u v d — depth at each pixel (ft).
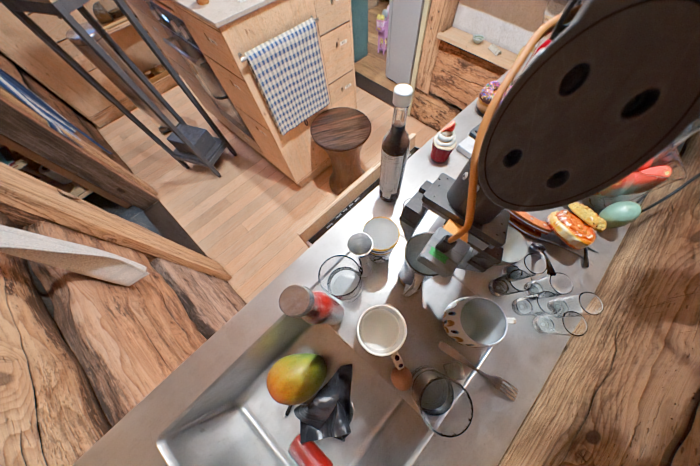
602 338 0.933
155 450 0.908
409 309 1.144
